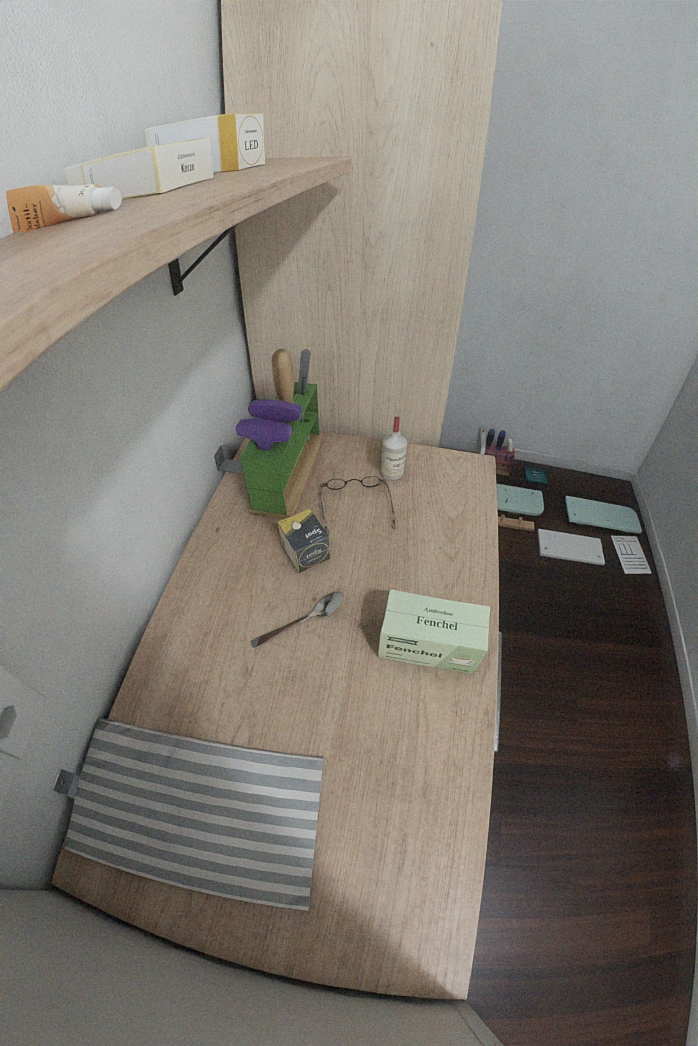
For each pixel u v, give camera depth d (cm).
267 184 26.6
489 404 196.0
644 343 156.3
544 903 93.7
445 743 49.1
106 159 23.9
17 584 33.9
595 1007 69.6
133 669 52.6
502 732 129.6
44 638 38.1
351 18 33.8
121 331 43.4
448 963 32.2
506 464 203.1
